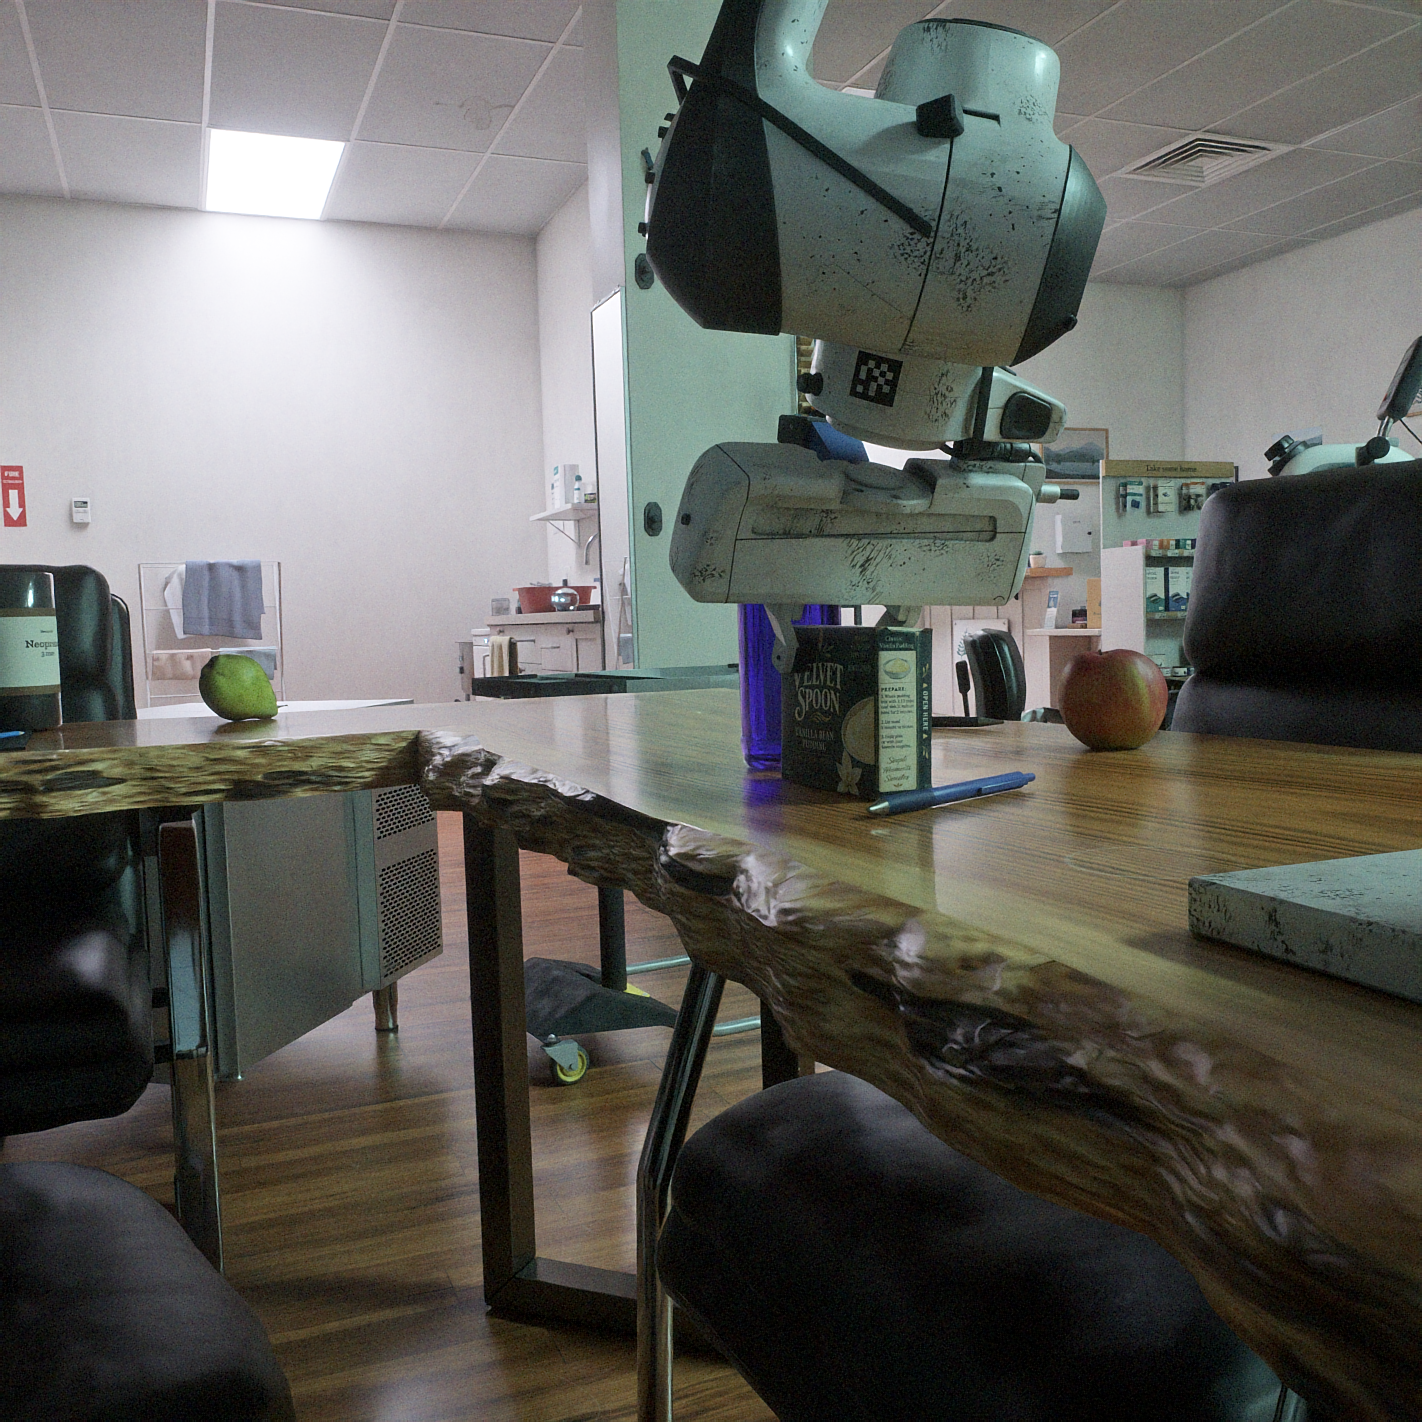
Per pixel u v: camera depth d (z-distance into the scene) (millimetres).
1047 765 797
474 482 7367
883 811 611
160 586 6787
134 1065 1397
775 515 662
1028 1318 674
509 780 868
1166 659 6753
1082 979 341
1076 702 866
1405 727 958
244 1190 2041
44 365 6538
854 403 633
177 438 6782
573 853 770
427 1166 2109
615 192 4306
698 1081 1052
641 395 4304
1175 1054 294
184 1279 849
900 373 619
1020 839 545
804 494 647
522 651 5764
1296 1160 245
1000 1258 723
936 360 616
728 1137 949
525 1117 1671
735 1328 870
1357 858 398
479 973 1629
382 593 7209
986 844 536
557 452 7246
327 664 7119
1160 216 7421
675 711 1365
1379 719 979
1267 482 1124
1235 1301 257
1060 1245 723
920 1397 678
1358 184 6958
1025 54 559
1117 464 6544
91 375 6618
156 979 2129
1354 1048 280
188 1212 1423
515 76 5245
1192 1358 624
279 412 6962
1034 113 534
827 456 712
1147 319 9043
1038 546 8801
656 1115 1067
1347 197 7178
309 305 6991
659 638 4369
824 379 644
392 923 2650
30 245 6488
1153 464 6627
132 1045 1408
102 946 1512
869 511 680
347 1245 1848
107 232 6613
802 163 499
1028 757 843
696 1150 960
